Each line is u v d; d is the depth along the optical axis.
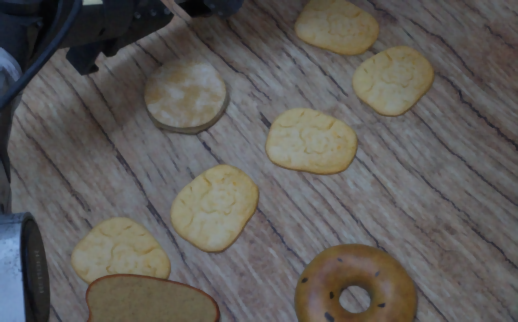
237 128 0.752
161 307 0.641
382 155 0.735
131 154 0.738
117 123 0.756
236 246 0.688
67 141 0.746
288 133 0.740
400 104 0.755
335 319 0.635
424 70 0.778
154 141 0.745
